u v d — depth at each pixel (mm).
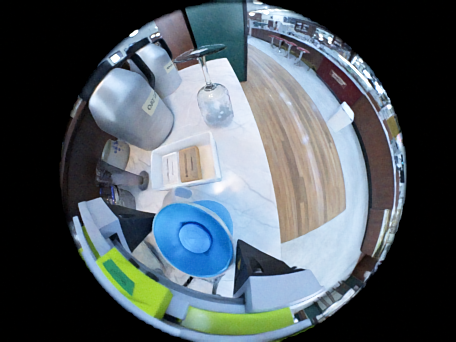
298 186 1039
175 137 204
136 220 54
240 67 991
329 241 870
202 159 187
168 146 156
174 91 234
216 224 71
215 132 198
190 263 73
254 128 194
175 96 228
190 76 243
